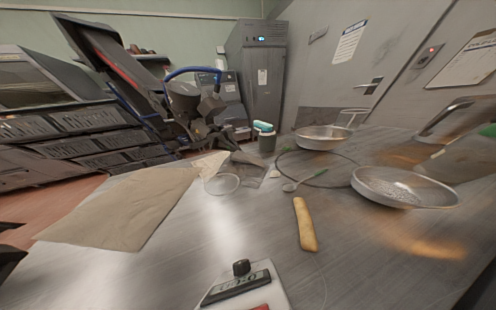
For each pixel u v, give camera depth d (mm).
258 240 157
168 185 290
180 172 340
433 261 121
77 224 215
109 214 227
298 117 1951
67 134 834
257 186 246
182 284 127
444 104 794
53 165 1545
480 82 658
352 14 951
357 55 1030
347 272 121
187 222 194
